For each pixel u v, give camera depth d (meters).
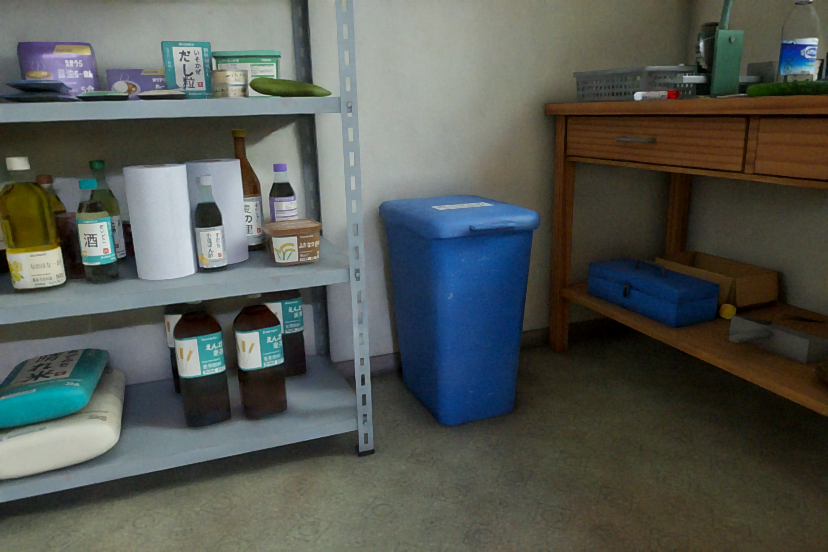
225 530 1.227
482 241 1.480
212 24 1.543
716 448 1.472
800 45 1.339
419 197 1.851
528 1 1.828
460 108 1.831
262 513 1.276
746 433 1.535
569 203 1.945
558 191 1.944
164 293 1.235
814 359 1.394
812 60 1.348
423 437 1.558
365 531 1.214
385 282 1.876
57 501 1.331
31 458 1.228
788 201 1.791
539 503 1.286
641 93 1.546
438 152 1.839
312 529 1.224
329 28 1.645
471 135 1.864
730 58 1.457
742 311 1.748
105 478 1.279
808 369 1.358
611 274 1.832
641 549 1.144
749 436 1.520
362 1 1.659
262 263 1.426
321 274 1.342
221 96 1.257
